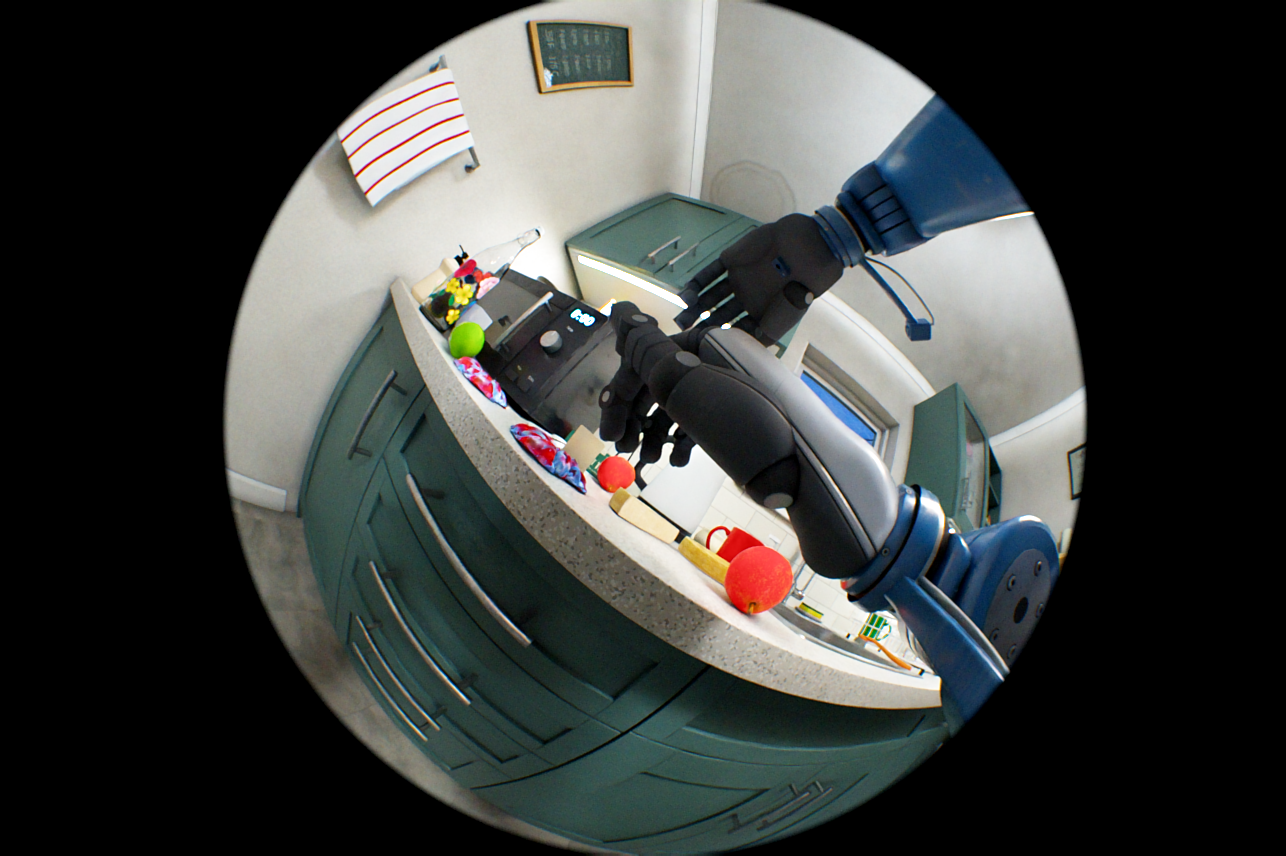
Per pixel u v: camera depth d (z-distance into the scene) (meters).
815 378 1.028
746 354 0.106
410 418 0.223
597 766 0.079
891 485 0.063
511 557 0.183
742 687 0.130
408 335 0.225
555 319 0.460
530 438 0.206
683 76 0.291
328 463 0.199
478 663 0.134
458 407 0.182
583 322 0.452
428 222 0.293
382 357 0.279
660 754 0.093
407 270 0.329
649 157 0.649
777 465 0.084
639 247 0.703
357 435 0.171
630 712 0.122
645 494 0.506
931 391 0.858
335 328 0.204
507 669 0.132
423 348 0.212
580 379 0.499
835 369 0.952
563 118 0.306
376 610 0.126
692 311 0.270
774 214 0.889
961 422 0.473
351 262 0.164
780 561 0.193
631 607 0.133
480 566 0.177
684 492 0.479
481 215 0.408
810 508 0.075
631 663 0.150
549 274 0.783
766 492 0.086
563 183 0.524
